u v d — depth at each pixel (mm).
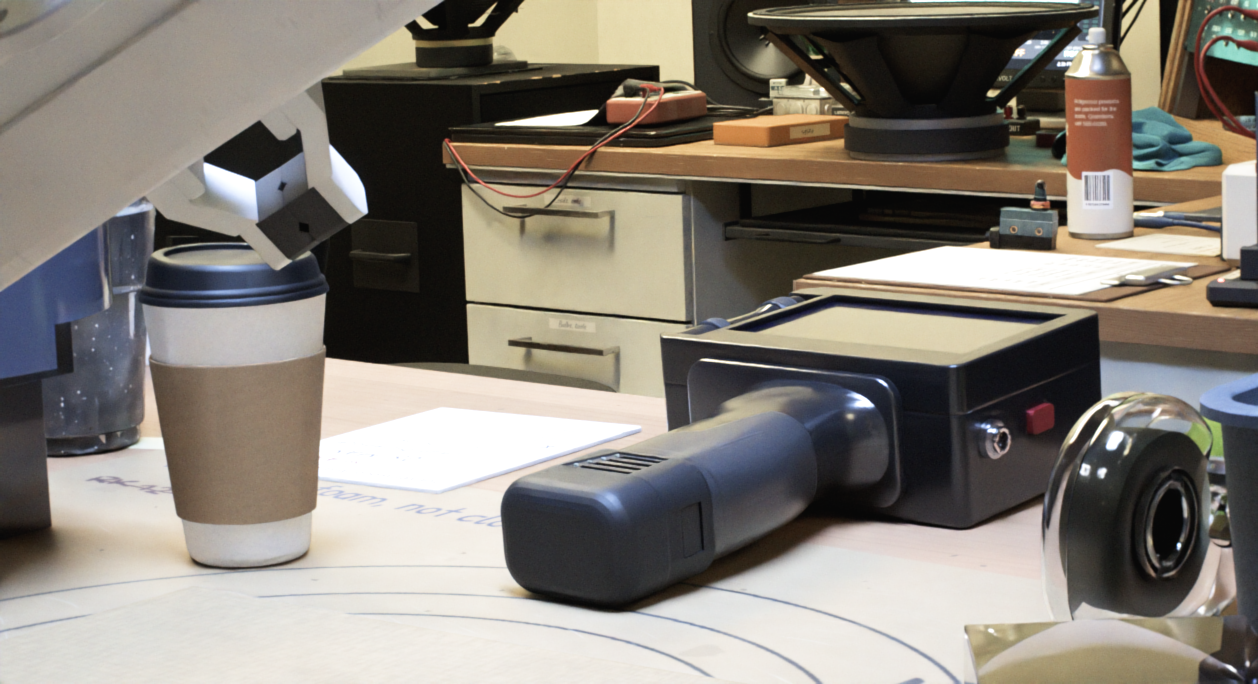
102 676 809
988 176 3477
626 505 878
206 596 903
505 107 4248
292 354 946
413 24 4361
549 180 4000
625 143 3923
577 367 4009
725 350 1035
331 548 986
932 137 3564
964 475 976
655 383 3914
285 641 844
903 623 858
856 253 4144
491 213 4080
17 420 1016
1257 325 2206
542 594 906
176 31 663
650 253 3887
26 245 694
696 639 849
